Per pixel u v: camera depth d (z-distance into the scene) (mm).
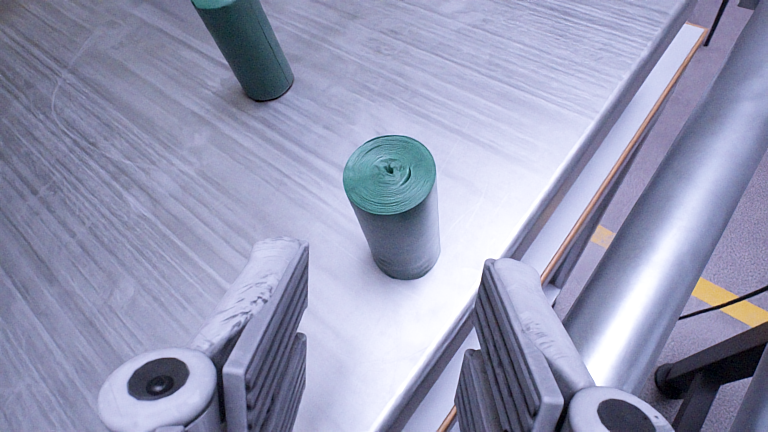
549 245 291
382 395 167
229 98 266
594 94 223
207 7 206
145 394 61
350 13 288
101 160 257
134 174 247
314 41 280
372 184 141
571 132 214
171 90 278
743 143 200
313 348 181
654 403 869
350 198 140
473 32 260
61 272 221
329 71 263
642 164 1138
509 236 192
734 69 225
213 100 267
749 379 863
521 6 265
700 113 219
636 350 165
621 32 241
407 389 168
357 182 142
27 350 201
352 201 140
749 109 207
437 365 177
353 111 244
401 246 157
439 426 248
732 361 645
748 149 199
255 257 99
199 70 284
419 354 173
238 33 218
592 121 215
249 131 249
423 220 147
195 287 204
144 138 260
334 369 175
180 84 280
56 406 186
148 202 235
